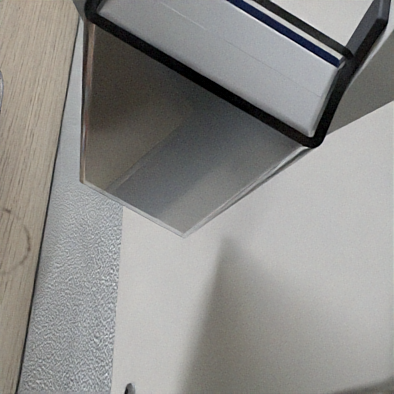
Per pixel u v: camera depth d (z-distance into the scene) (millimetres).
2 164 441
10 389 360
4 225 416
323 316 134
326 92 83
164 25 78
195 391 168
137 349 208
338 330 128
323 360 129
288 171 165
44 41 545
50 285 381
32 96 498
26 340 386
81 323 310
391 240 124
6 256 404
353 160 143
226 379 157
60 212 419
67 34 573
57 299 358
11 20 528
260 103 80
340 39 165
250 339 154
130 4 78
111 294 288
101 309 293
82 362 291
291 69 82
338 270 135
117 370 216
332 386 125
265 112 79
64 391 299
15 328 382
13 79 493
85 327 303
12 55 506
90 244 340
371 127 141
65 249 379
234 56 80
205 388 164
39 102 500
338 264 135
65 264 368
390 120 136
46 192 457
